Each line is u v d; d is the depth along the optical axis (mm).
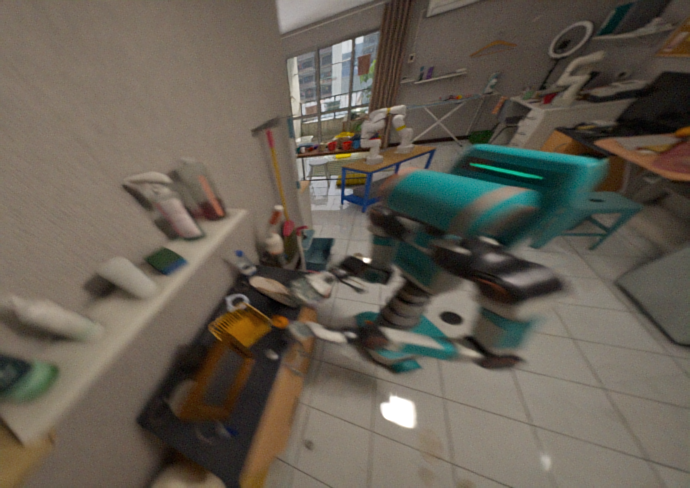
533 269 421
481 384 1119
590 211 1397
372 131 2244
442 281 600
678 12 1811
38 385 326
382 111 2175
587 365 1091
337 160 4234
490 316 510
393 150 2484
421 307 850
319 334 597
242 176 949
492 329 520
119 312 445
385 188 526
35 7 337
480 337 570
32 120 353
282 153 1311
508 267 445
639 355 1079
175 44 561
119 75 456
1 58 315
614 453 865
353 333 612
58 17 361
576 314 1279
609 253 1536
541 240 1641
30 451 328
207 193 600
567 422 956
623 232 1645
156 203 511
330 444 1061
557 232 1554
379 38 3012
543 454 901
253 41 864
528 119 2485
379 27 3073
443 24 2837
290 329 638
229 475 491
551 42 2674
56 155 386
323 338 595
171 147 599
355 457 1008
